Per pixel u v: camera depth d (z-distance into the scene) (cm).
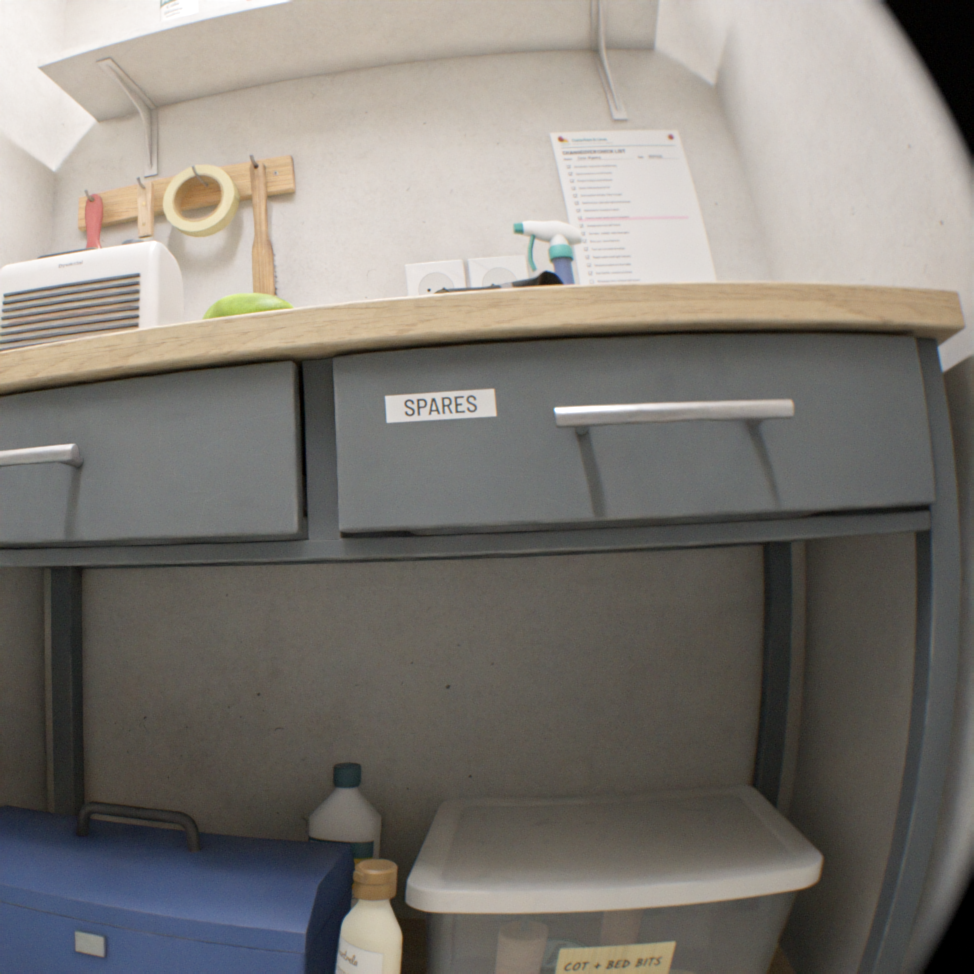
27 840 81.6
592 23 87.9
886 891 35.5
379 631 105.3
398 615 104.4
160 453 60.7
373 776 103.8
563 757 93.1
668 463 45.2
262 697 111.4
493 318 49.8
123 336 61.4
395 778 102.5
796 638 79.8
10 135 121.1
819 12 43.7
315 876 69.2
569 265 88.1
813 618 76.3
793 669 79.6
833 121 50.4
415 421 52.9
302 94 115.1
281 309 62.4
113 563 63.7
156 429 61.0
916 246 40.3
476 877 61.9
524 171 100.0
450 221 104.5
